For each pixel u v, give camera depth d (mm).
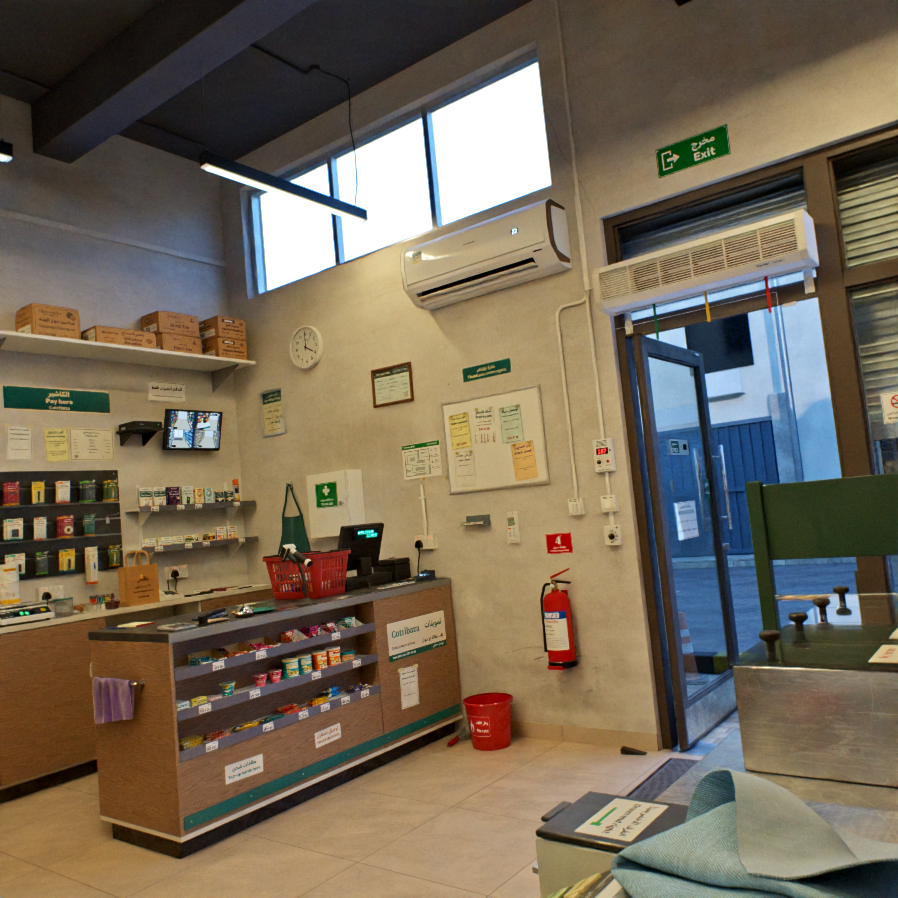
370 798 3680
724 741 1173
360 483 5172
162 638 3236
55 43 4420
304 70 4909
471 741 4442
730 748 1139
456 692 4648
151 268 5546
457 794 3624
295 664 3741
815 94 3551
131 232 5455
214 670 3364
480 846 3037
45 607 4440
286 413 5639
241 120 5431
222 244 6070
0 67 4590
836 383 3531
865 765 959
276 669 3704
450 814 3390
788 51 3621
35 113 4952
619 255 4189
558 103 4337
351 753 3926
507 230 4253
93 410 5071
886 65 3382
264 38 4553
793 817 529
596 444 4142
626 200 4092
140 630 3429
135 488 5241
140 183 5560
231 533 5634
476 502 4644
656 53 4001
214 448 5658
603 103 4175
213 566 5647
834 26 3506
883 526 1563
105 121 4678
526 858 2896
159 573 5303
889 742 944
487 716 4227
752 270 3533
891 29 3372
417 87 4938
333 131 5378
